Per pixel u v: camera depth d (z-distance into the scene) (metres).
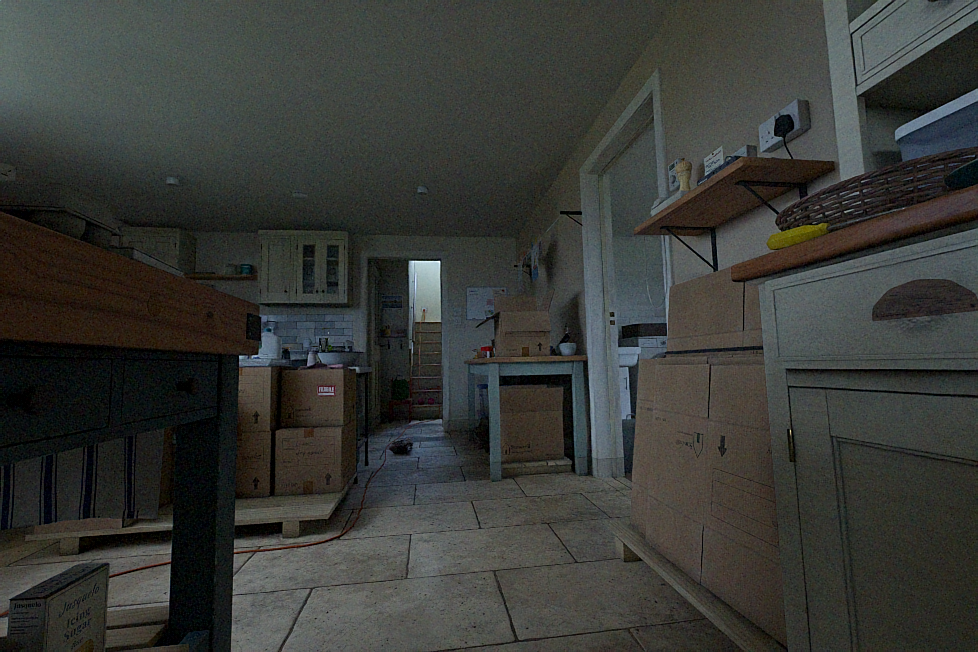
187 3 1.810
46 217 0.520
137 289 0.637
